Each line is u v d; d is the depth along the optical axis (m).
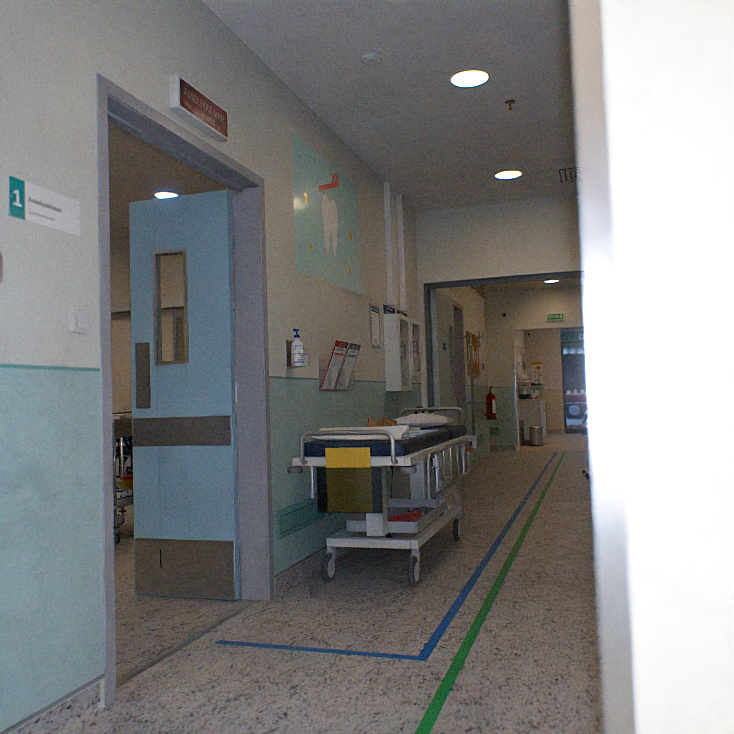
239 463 3.657
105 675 2.387
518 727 2.141
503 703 2.310
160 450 3.748
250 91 3.640
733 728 0.803
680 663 0.822
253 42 3.597
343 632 3.062
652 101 0.853
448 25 3.491
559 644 2.834
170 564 3.704
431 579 3.902
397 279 6.249
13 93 2.122
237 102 3.498
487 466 9.932
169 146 3.059
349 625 3.154
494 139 5.073
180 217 3.761
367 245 5.447
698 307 0.830
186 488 3.692
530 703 2.304
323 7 3.296
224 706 2.354
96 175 2.465
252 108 3.654
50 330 2.224
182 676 2.624
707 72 0.836
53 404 2.222
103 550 2.409
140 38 2.748
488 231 6.778
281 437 3.812
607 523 0.849
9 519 2.036
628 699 0.835
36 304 2.172
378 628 3.101
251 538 3.622
